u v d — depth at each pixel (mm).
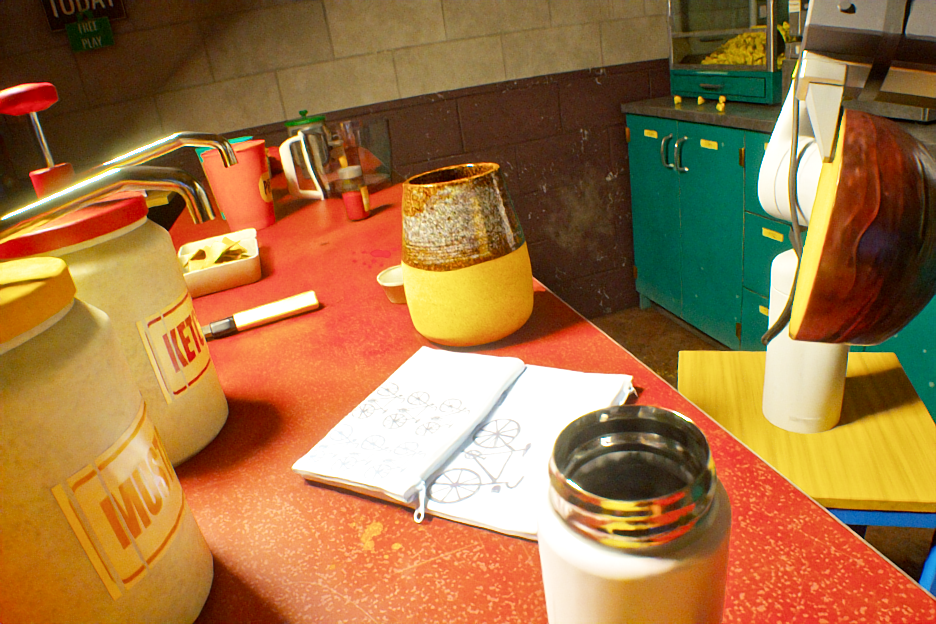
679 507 172
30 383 238
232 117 1989
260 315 711
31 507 241
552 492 201
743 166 1816
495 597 319
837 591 286
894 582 283
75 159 1875
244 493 429
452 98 2198
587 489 233
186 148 1976
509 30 2174
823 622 272
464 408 468
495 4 2126
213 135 446
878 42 272
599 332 583
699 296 2231
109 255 408
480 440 444
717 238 2041
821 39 285
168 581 302
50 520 248
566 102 2336
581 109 2364
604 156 2464
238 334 704
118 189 263
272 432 500
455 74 2171
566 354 554
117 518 274
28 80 1754
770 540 324
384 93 2119
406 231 567
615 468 232
